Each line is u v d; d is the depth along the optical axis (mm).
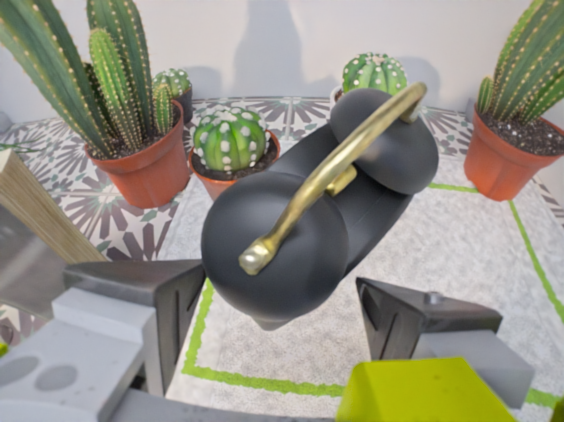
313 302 89
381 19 357
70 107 199
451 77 404
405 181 100
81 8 364
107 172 280
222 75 462
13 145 276
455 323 59
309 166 113
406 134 98
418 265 266
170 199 346
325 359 218
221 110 249
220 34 405
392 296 81
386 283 105
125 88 221
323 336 231
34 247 146
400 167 97
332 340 228
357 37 387
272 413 192
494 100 269
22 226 131
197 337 235
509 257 258
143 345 52
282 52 423
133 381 52
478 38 343
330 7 356
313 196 63
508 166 264
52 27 158
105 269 66
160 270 79
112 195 358
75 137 467
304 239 85
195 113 468
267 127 427
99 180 380
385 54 284
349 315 241
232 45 419
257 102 477
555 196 309
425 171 100
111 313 53
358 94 107
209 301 257
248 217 89
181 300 79
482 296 235
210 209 99
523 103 244
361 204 110
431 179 106
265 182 92
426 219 300
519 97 236
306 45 409
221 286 94
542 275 239
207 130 242
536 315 215
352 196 111
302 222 86
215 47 423
